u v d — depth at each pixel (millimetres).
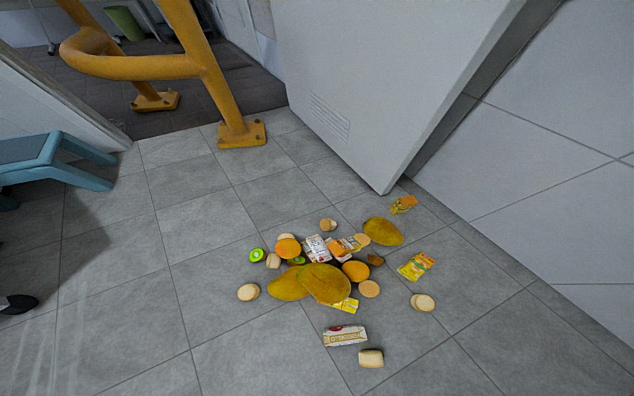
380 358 448
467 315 537
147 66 633
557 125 385
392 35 385
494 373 467
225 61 1546
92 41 786
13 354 490
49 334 514
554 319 531
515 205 534
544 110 388
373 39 426
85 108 774
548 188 454
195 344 501
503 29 274
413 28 346
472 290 573
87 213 731
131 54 1645
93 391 450
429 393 447
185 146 953
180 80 1363
